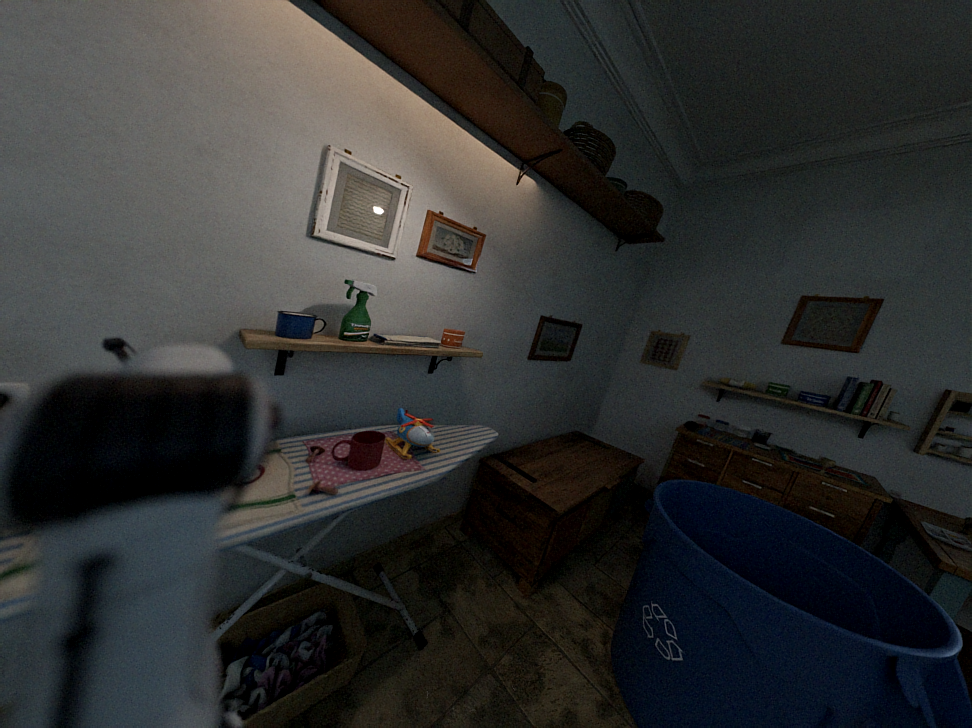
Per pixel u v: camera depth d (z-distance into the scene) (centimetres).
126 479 14.3
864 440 151.3
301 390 89.4
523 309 146.0
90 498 13.8
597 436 248.6
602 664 101.3
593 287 183.6
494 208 116.6
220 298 71.3
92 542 14.2
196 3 56.6
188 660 17.3
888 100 136.8
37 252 53.3
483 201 112.3
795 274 175.3
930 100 133.5
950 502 132.8
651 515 101.6
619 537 168.1
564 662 100.0
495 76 78.9
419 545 139.0
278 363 82.7
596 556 150.7
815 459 159.3
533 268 142.0
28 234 52.1
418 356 113.5
